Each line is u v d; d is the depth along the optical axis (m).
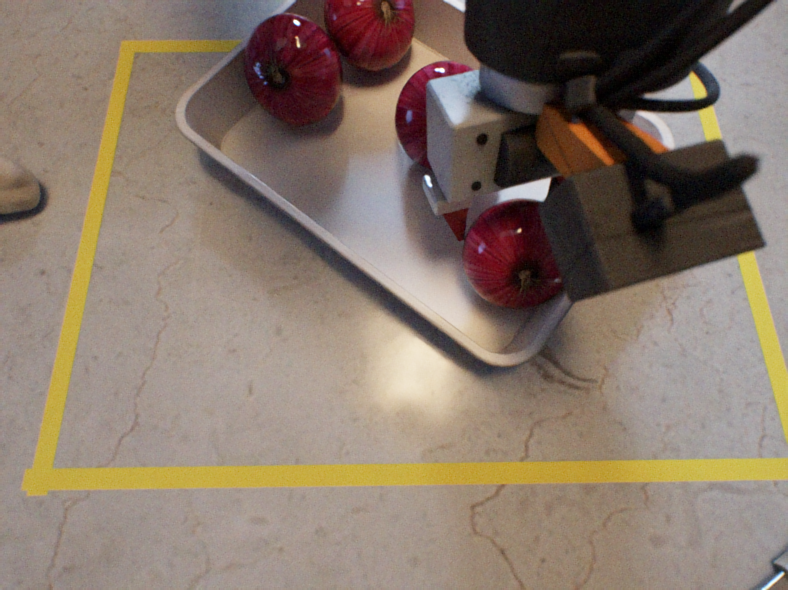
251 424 0.308
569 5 0.148
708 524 0.289
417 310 0.280
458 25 0.365
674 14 0.142
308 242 0.348
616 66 0.156
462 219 0.278
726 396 0.312
